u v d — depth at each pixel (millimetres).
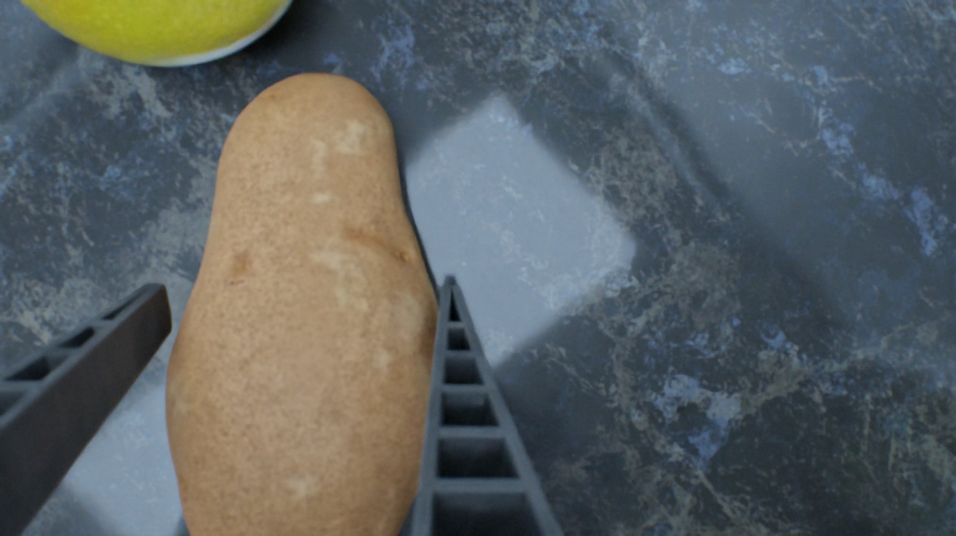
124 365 134
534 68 197
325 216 147
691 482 201
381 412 135
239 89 193
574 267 199
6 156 189
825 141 202
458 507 88
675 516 201
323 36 194
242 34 159
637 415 200
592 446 199
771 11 201
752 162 201
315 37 194
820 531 203
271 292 138
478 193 197
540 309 198
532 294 198
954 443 206
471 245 197
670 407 200
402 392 139
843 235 203
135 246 191
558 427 199
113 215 191
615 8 199
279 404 131
